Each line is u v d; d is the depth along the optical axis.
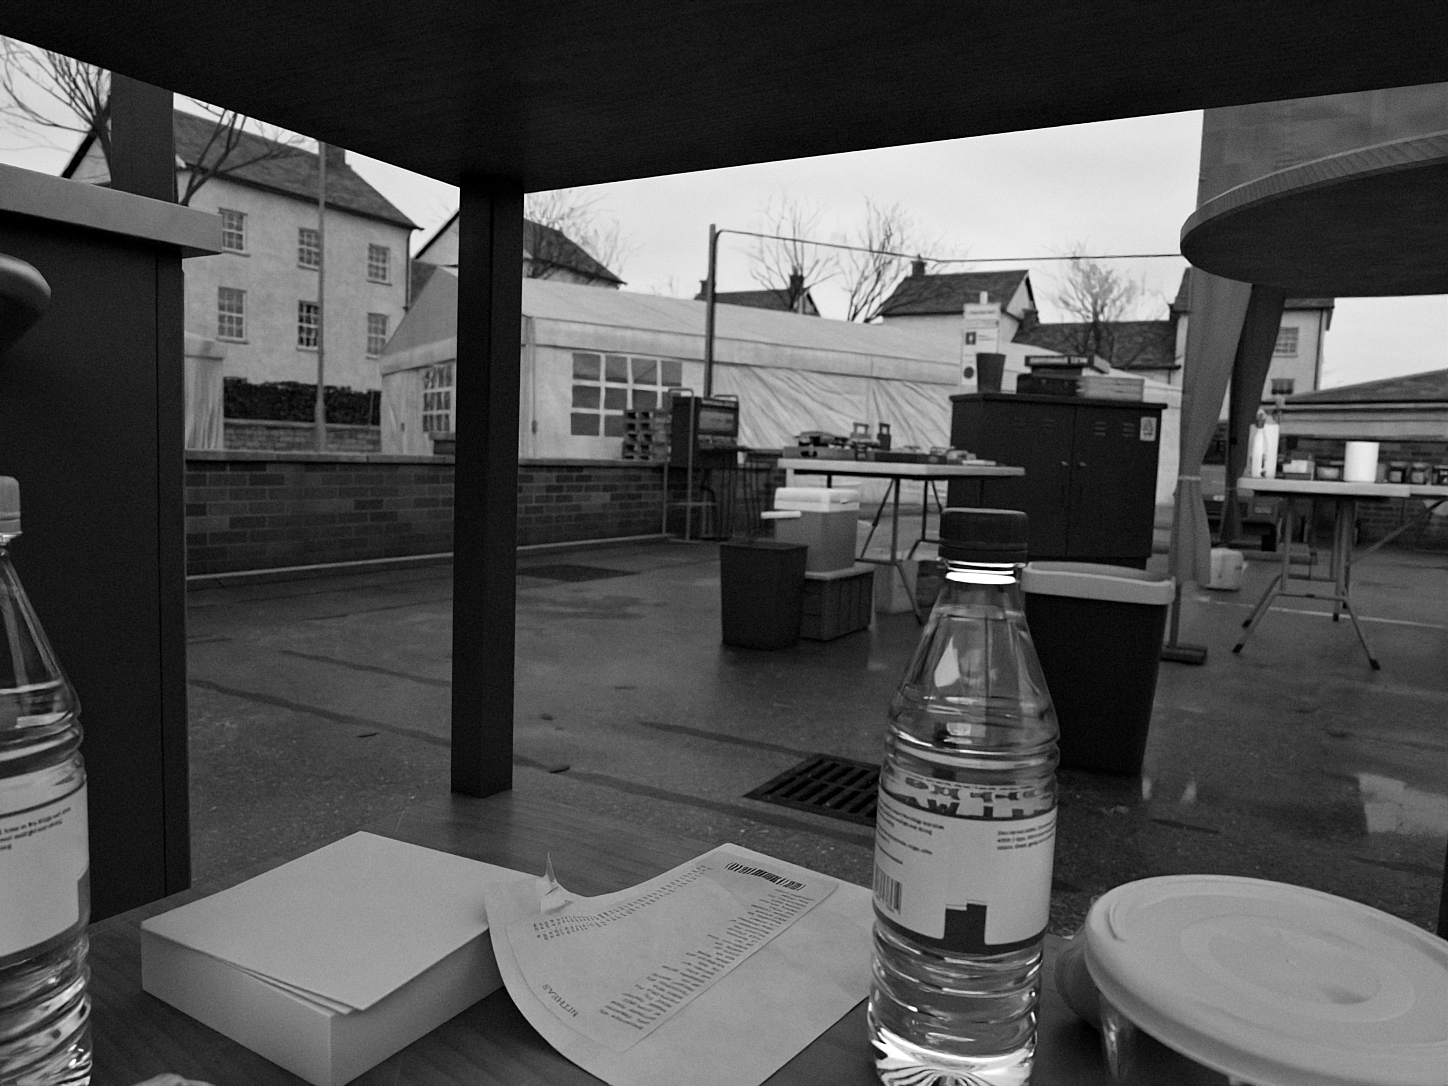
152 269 0.724
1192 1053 0.269
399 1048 0.372
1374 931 0.329
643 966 0.440
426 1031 0.383
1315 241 1.023
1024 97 0.448
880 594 4.894
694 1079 0.362
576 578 5.702
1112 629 2.390
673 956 0.450
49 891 0.313
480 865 0.465
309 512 5.506
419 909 0.418
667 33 0.395
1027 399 7.075
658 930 0.472
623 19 0.383
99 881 0.725
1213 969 0.300
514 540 0.653
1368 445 4.185
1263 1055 0.256
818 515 4.083
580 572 5.971
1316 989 0.290
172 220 0.714
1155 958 0.306
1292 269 1.167
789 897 0.516
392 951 0.382
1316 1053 0.253
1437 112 3.435
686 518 8.914
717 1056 0.377
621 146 0.546
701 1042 0.385
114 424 0.710
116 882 0.736
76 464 0.689
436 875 0.452
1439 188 0.816
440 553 6.381
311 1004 0.348
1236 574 6.368
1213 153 3.812
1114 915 0.327
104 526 0.709
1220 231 1.001
